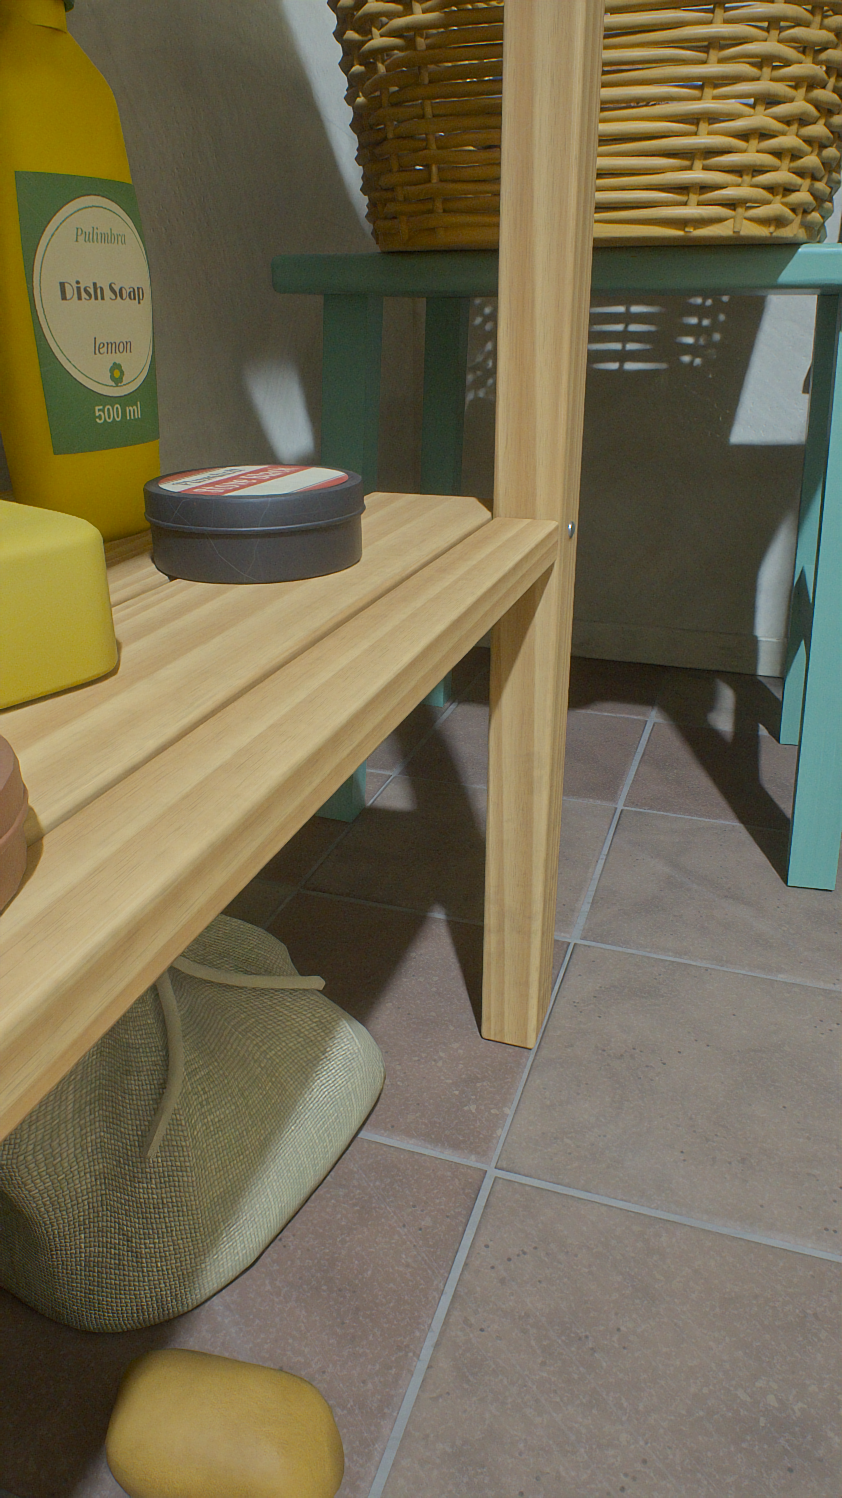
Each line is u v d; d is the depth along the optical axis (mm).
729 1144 498
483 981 555
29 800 192
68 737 220
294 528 335
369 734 248
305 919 688
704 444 1068
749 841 782
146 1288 392
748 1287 425
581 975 627
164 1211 396
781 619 1110
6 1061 133
